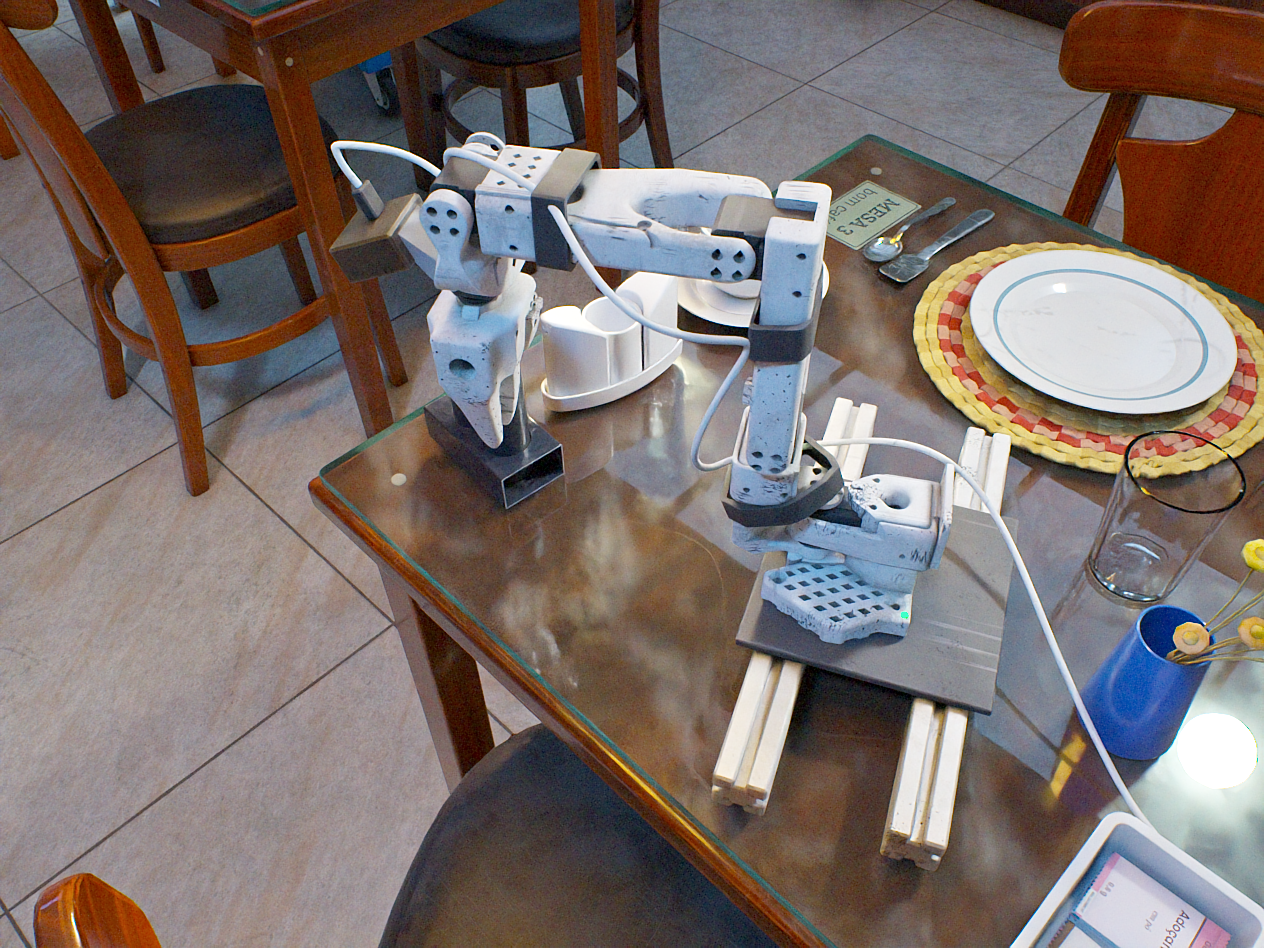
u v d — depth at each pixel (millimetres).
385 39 1472
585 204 493
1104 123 1165
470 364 565
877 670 602
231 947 1300
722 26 3031
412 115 2308
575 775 919
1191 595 693
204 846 1387
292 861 1373
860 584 629
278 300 2178
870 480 605
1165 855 528
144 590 1673
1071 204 1224
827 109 2701
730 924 830
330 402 1967
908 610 611
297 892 1345
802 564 634
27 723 1514
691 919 832
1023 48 2922
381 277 2229
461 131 2128
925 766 574
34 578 1691
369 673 1565
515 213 484
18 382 2012
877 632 620
